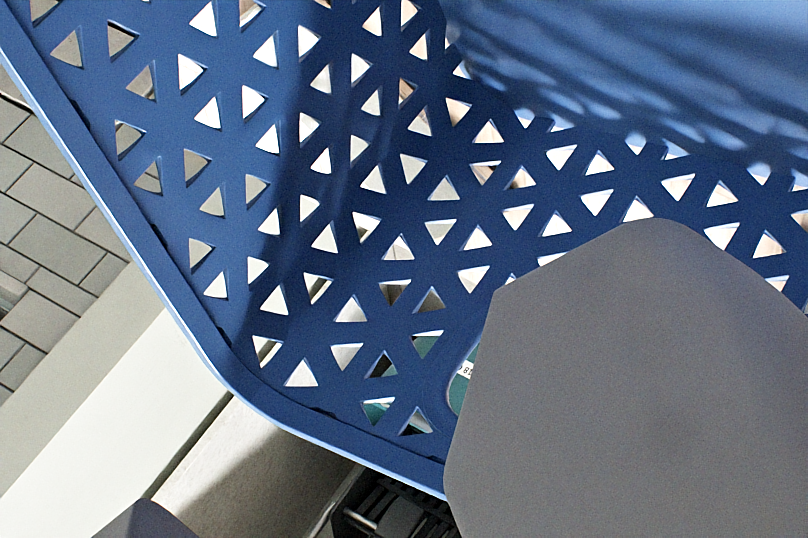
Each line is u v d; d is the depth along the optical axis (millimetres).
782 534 63
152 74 324
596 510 74
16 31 293
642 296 91
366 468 2647
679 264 92
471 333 362
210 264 353
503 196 387
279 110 355
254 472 2644
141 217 331
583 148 387
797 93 335
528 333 97
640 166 377
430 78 394
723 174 366
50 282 2326
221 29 334
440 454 344
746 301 84
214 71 336
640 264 96
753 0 321
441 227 478
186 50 328
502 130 401
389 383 362
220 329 363
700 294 87
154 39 321
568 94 385
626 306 92
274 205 364
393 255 2676
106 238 2365
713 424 74
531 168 390
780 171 359
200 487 2487
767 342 78
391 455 347
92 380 2160
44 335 2271
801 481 66
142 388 2265
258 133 352
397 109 388
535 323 98
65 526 2247
